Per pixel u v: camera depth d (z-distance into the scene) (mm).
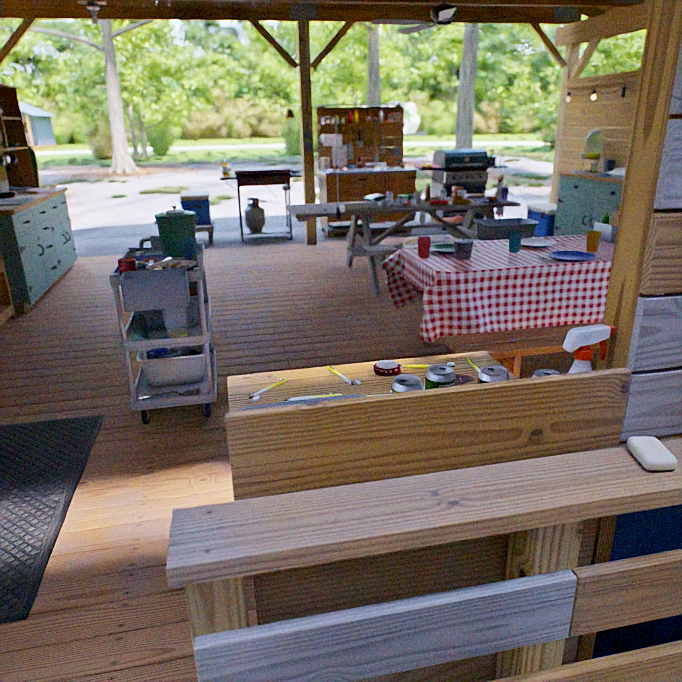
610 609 1067
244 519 925
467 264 3368
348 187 8063
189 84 30075
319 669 968
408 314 4929
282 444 972
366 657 981
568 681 1114
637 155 1010
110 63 19327
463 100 15389
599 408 1084
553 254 3497
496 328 3272
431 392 1001
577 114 7618
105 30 18952
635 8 6373
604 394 1075
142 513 2469
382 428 1001
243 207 11521
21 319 5025
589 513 958
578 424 1087
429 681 1245
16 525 2402
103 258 7299
